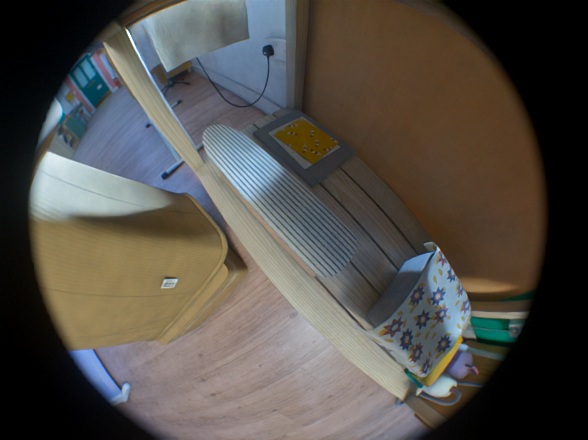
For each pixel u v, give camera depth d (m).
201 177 0.470
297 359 0.464
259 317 0.526
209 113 0.903
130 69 0.116
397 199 0.445
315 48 0.334
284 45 0.362
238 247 0.616
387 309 0.267
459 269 0.368
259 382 0.418
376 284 0.364
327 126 0.589
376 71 0.271
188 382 0.380
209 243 0.339
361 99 0.379
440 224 0.393
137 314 0.179
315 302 0.355
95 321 0.084
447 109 0.191
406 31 0.124
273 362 0.459
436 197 0.363
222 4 0.138
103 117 1.332
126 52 0.080
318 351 0.475
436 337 0.210
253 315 0.528
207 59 0.861
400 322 0.231
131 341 0.196
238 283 0.549
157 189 0.315
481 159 0.173
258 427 0.292
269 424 0.307
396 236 0.406
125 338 0.160
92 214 0.101
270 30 0.356
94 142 1.039
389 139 0.401
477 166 0.192
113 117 1.188
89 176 0.119
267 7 0.254
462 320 0.198
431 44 0.107
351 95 0.395
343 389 0.394
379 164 0.504
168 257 0.227
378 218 0.424
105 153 0.889
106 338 0.105
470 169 0.215
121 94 1.613
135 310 0.172
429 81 0.182
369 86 0.324
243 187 0.314
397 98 0.286
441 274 0.257
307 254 0.271
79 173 0.096
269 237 0.409
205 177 0.470
